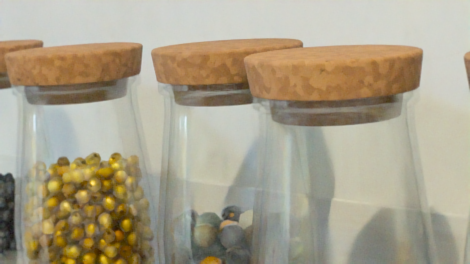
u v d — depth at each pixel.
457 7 0.313
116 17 0.421
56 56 0.328
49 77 0.331
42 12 0.455
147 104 0.416
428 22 0.321
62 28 0.447
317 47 0.292
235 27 0.377
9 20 0.474
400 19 0.328
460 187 0.321
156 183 0.416
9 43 0.408
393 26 0.330
